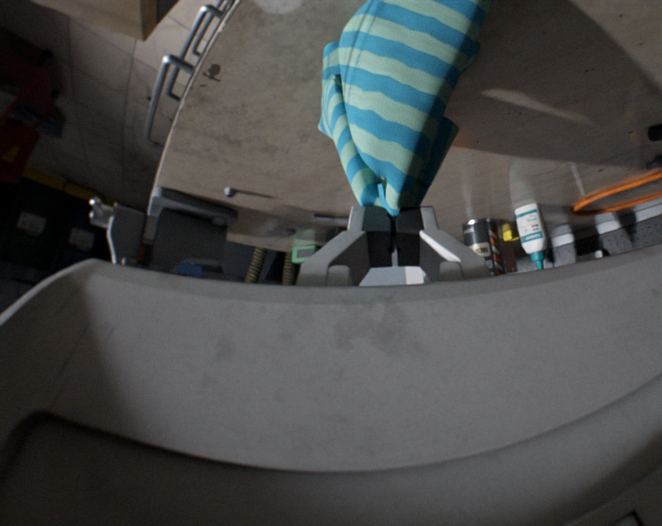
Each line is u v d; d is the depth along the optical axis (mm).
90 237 1115
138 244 170
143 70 704
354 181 107
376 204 109
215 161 193
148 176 1374
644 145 324
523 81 190
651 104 241
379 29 99
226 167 205
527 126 243
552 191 414
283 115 169
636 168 395
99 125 763
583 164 342
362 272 83
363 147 96
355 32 100
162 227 207
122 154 1053
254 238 416
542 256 418
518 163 306
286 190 269
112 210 155
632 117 258
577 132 267
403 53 100
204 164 192
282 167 227
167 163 173
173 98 270
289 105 162
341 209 344
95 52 471
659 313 57
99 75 560
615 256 78
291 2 103
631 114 252
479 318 52
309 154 218
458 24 106
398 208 96
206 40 769
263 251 1089
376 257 88
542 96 208
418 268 993
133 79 704
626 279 68
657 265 75
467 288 59
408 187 99
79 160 853
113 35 486
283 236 423
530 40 158
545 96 209
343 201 321
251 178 232
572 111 233
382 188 100
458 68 108
